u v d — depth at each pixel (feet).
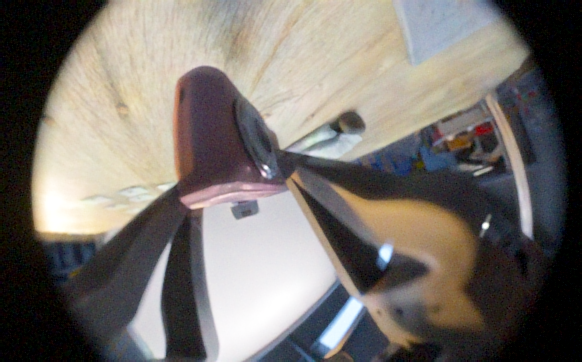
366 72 0.441
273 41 0.253
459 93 0.723
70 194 0.244
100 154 0.257
